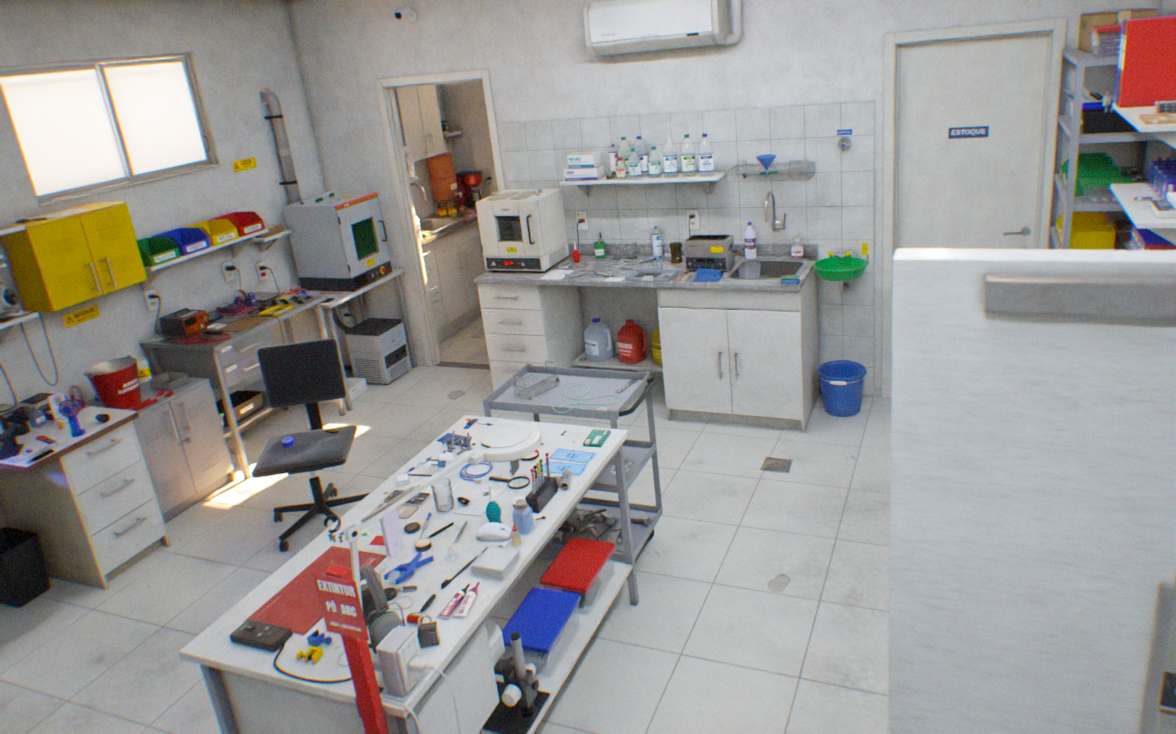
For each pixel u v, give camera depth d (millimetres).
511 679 2699
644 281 4886
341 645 2278
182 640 3635
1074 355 739
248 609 2469
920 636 892
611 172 5211
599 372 3829
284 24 5830
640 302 5603
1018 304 724
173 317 4931
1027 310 723
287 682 2175
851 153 4762
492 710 2538
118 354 4787
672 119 5083
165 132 5061
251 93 5589
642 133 5184
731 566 3748
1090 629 819
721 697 3034
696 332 4878
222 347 4728
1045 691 860
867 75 4600
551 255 5341
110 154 4775
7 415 4047
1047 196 4463
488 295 5338
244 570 4093
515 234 5407
